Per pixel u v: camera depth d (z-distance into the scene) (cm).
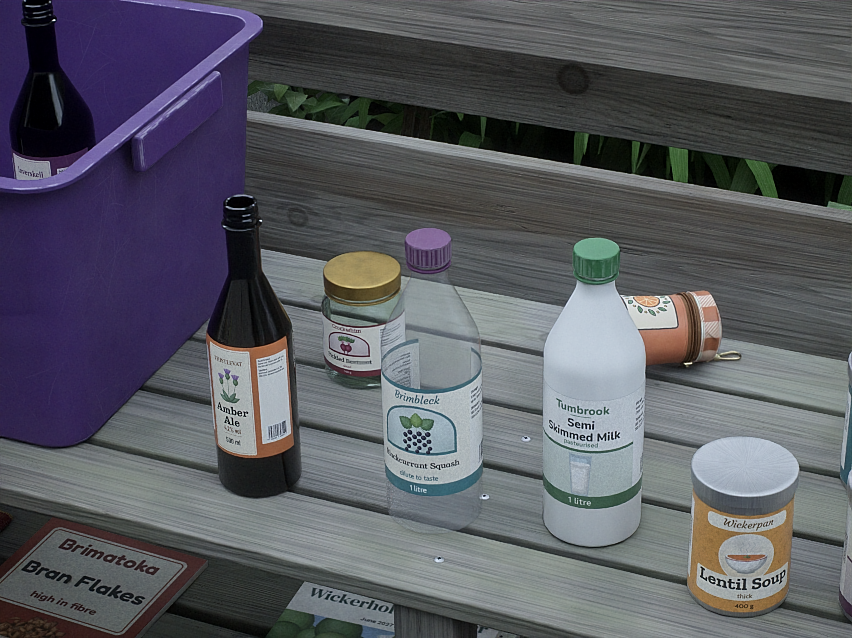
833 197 303.2
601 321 155.5
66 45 199.2
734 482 151.9
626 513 163.0
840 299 192.4
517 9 192.1
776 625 155.0
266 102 312.1
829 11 180.0
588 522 162.4
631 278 200.5
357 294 179.8
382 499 170.2
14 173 189.9
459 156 202.0
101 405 178.8
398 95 215.7
